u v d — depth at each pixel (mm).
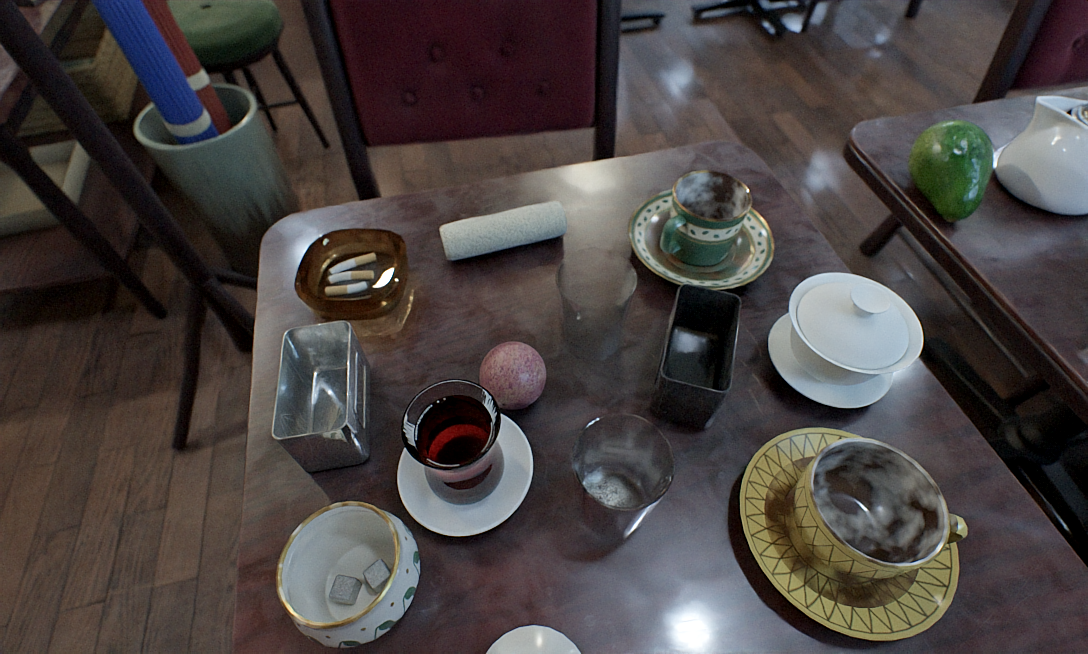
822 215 1543
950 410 461
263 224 1257
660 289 542
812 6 2090
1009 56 997
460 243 539
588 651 357
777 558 379
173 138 1205
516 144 1743
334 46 838
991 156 570
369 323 517
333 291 517
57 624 937
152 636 926
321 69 855
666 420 456
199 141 1067
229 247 1286
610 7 855
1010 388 1208
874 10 2289
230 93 1199
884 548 377
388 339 506
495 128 938
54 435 1147
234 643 361
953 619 368
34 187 1004
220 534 1026
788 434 426
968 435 448
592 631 364
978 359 1254
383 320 520
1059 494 1009
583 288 543
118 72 1530
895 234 1365
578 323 517
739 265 546
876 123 709
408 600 342
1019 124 707
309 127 1801
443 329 513
